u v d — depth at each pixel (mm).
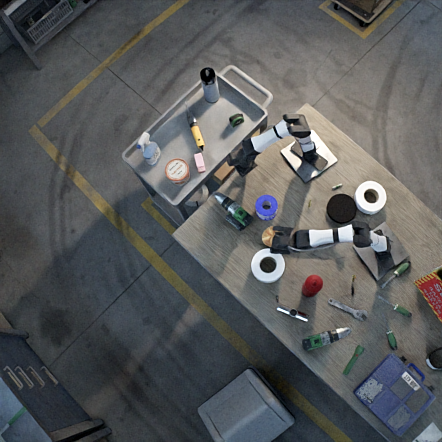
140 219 3255
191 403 2889
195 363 2959
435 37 3467
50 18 3431
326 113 3349
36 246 3272
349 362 2100
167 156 2506
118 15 3779
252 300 2247
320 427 2769
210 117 2547
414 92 3339
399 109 3310
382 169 2364
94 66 3648
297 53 3511
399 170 3183
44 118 3559
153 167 2496
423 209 2286
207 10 3703
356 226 1865
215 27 3645
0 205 3390
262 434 2129
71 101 3576
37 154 3475
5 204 3388
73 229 3281
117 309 3099
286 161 2422
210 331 3007
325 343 1955
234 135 2505
